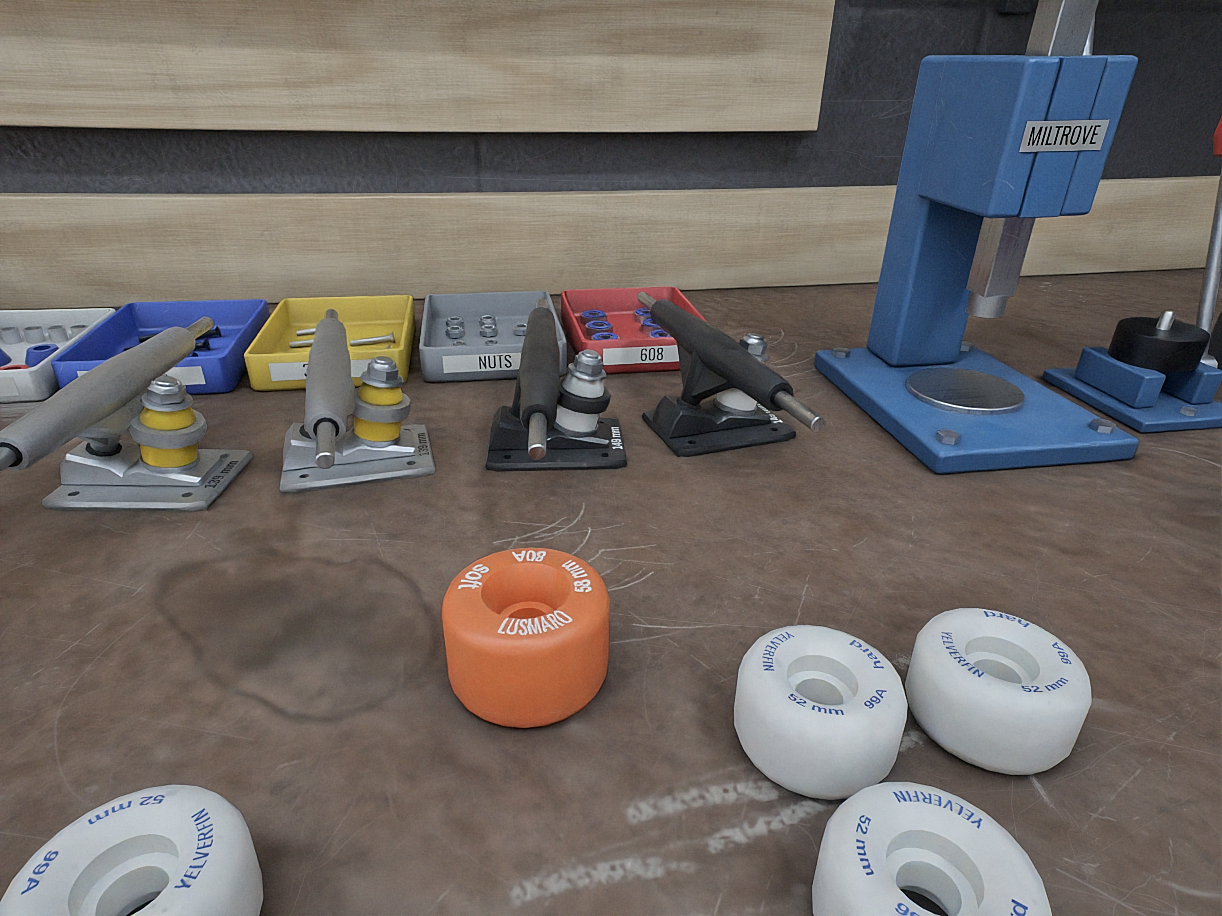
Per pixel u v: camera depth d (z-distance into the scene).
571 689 0.254
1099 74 0.383
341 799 0.235
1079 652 0.297
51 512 0.375
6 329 0.568
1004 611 0.318
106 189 0.635
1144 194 0.771
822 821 0.230
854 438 0.458
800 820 0.231
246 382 0.521
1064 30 0.384
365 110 0.616
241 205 0.636
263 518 0.372
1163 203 0.779
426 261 0.682
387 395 0.403
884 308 0.524
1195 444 0.457
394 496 0.392
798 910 0.207
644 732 0.259
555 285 0.711
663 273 0.724
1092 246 0.788
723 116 0.664
